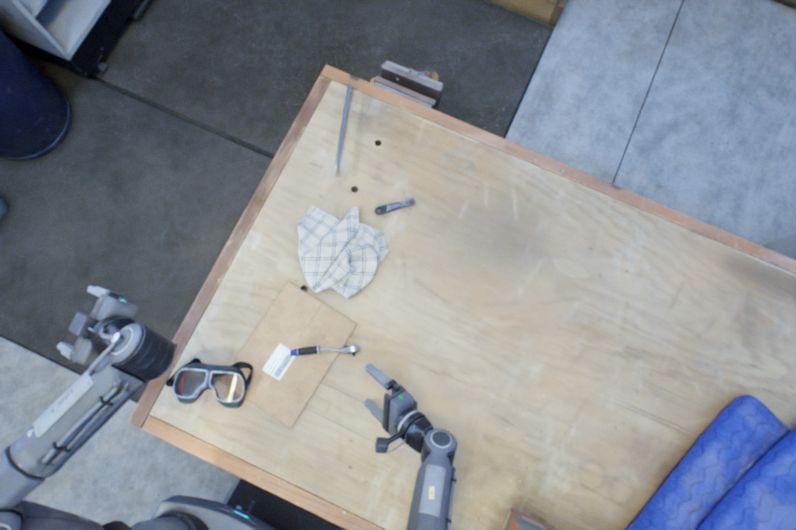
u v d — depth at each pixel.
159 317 2.234
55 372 2.183
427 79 1.468
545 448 1.248
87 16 2.248
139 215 2.335
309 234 1.336
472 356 1.294
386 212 1.367
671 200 2.412
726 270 1.357
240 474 1.221
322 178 1.392
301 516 1.844
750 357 1.307
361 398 1.266
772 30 2.630
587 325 1.317
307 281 1.313
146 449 2.121
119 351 0.722
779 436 1.198
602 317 1.322
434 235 1.363
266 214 1.367
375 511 1.209
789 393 1.289
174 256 2.296
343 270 1.288
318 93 1.448
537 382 1.283
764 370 1.300
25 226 2.313
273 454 1.233
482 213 1.379
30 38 2.175
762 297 1.342
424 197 1.386
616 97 2.527
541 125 2.485
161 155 2.402
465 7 2.614
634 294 1.338
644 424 1.265
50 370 2.184
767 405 1.281
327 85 1.455
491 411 1.265
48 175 2.369
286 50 2.539
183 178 2.379
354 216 1.353
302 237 1.332
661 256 1.362
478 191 1.393
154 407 1.251
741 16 2.645
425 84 1.462
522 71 2.539
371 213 1.373
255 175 2.389
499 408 1.267
